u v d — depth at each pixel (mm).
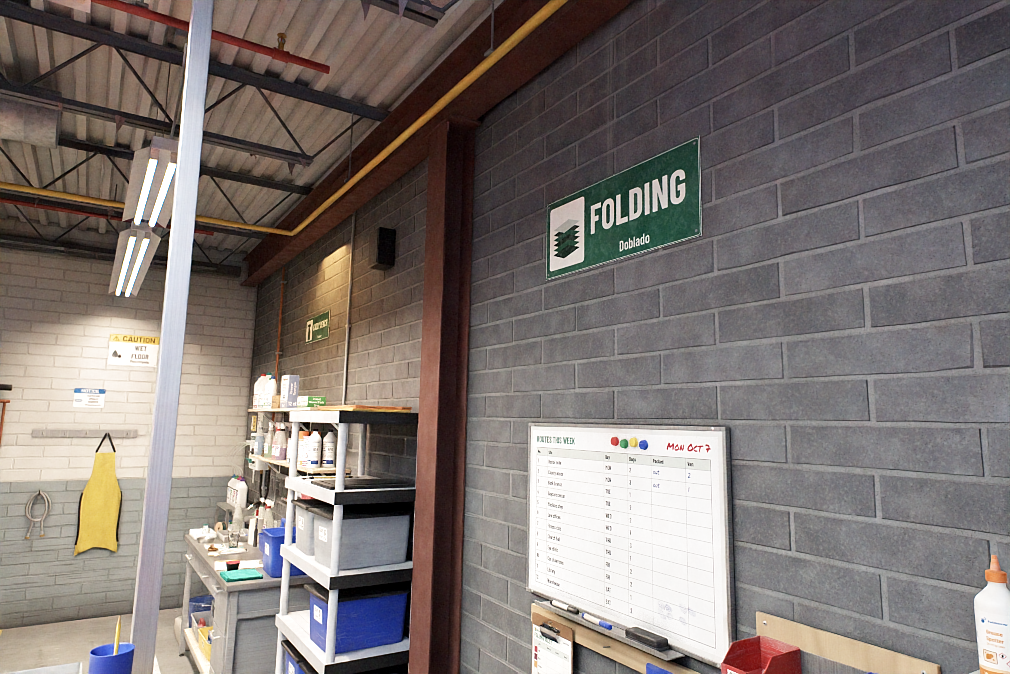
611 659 2013
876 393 1410
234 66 3336
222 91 3595
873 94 1479
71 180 5022
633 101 2165
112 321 6303
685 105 1964
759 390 1655
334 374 4557
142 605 1503
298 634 3199
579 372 2271
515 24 2657
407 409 3312
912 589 1317
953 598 1256
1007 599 1078
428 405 2914
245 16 2862
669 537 1838
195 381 6628
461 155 3155
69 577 5911
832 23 1581
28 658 4976
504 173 2834
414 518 3127
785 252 1629
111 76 3399
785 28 1692
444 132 3040
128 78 3483
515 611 2467
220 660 3704
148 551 1520
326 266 4967
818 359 1529
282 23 2906
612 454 2067
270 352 6279
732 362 1732
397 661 2974
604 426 2105
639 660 1889
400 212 3811
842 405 1471
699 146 1898
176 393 1587
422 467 2907
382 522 3115
